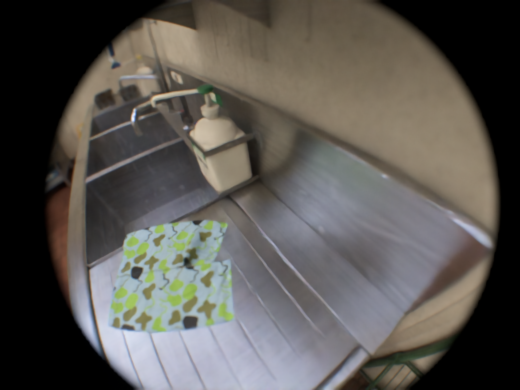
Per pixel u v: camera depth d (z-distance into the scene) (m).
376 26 0.209
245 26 0.400
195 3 0.508
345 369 0.322
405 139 0.256
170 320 0.402
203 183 0.979
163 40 0.943
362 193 0.335
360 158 0.310
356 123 0.310
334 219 0.436
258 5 0.306
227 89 0.584
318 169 0.402
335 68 0.290
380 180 0.293
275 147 0.498
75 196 0.688
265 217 0.573
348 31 0.242
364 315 0.384
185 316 0.410
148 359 0.350
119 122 1.459
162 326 0.395
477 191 0.204
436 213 0.240
